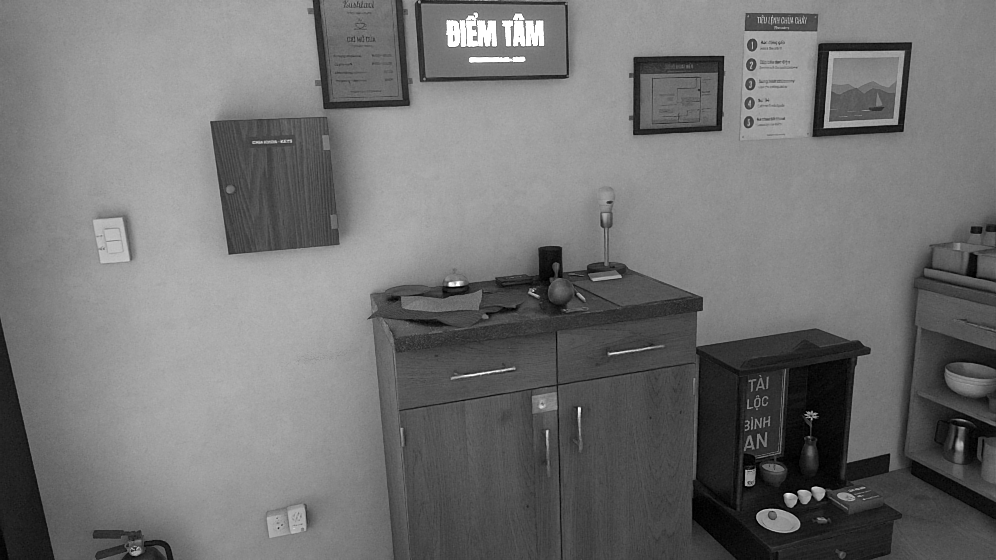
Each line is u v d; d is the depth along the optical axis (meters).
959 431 2.694
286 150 1.821
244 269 1.931
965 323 2.443
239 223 1.824
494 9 1.944
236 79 1.821
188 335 1.922
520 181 2.126
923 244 2.693
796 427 2.670
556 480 1.856
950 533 2.465
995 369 2.876
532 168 2.129
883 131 2.485
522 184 2.130
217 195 1.868
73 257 1.793
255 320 1.970
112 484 1.945
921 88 2.526
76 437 1.889
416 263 2.080
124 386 1.899
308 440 2.095
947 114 2.590
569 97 2.116
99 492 1.939
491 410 1.750
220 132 1.763
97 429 1.902
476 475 1.777
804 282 2.552
